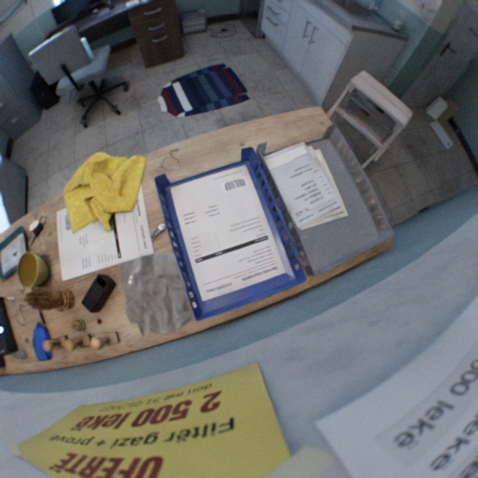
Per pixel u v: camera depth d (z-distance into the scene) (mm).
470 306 92
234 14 1929
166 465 72
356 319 199
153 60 1694
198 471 66
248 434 89
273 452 70
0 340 390
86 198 517
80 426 117
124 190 556
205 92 1710
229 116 1665
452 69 1104
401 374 83
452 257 203
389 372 95
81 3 897
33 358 445
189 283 504
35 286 451
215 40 1901
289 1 1164
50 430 99
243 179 573
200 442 90
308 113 637
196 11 1665
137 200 556
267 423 94
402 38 897
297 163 582
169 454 82
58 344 442
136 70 1777
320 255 542
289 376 146
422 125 1800
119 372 310
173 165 580
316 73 1424
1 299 457
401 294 198
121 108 1665
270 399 124
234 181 571
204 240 537
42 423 115
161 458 79
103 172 548
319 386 117
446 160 1727
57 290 497
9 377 365
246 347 260
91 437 100
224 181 570
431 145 1748
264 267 529
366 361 119
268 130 615
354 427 66
